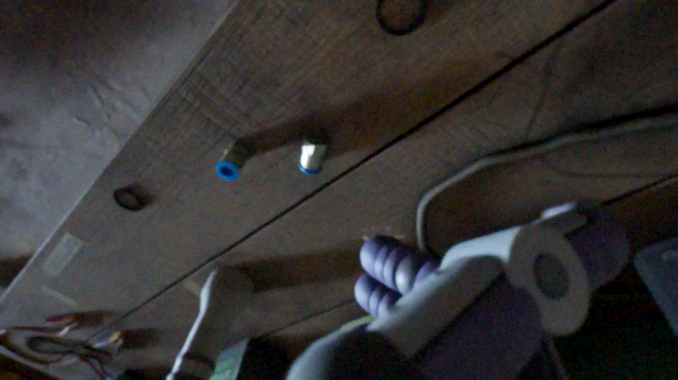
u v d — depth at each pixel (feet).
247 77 0.917
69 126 5.049
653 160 0.895
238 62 0.894
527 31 0.754
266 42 0.852
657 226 1.020
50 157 5.507
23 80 4.664
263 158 1.078
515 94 0.842
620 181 0.946
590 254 0.221
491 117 0.887
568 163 0.936
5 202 6.421
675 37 0.720
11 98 4.885
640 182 0.939
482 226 1.119
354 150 1.010
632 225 1.031
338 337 0.168
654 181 0.931
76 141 5.212
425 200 1.050
